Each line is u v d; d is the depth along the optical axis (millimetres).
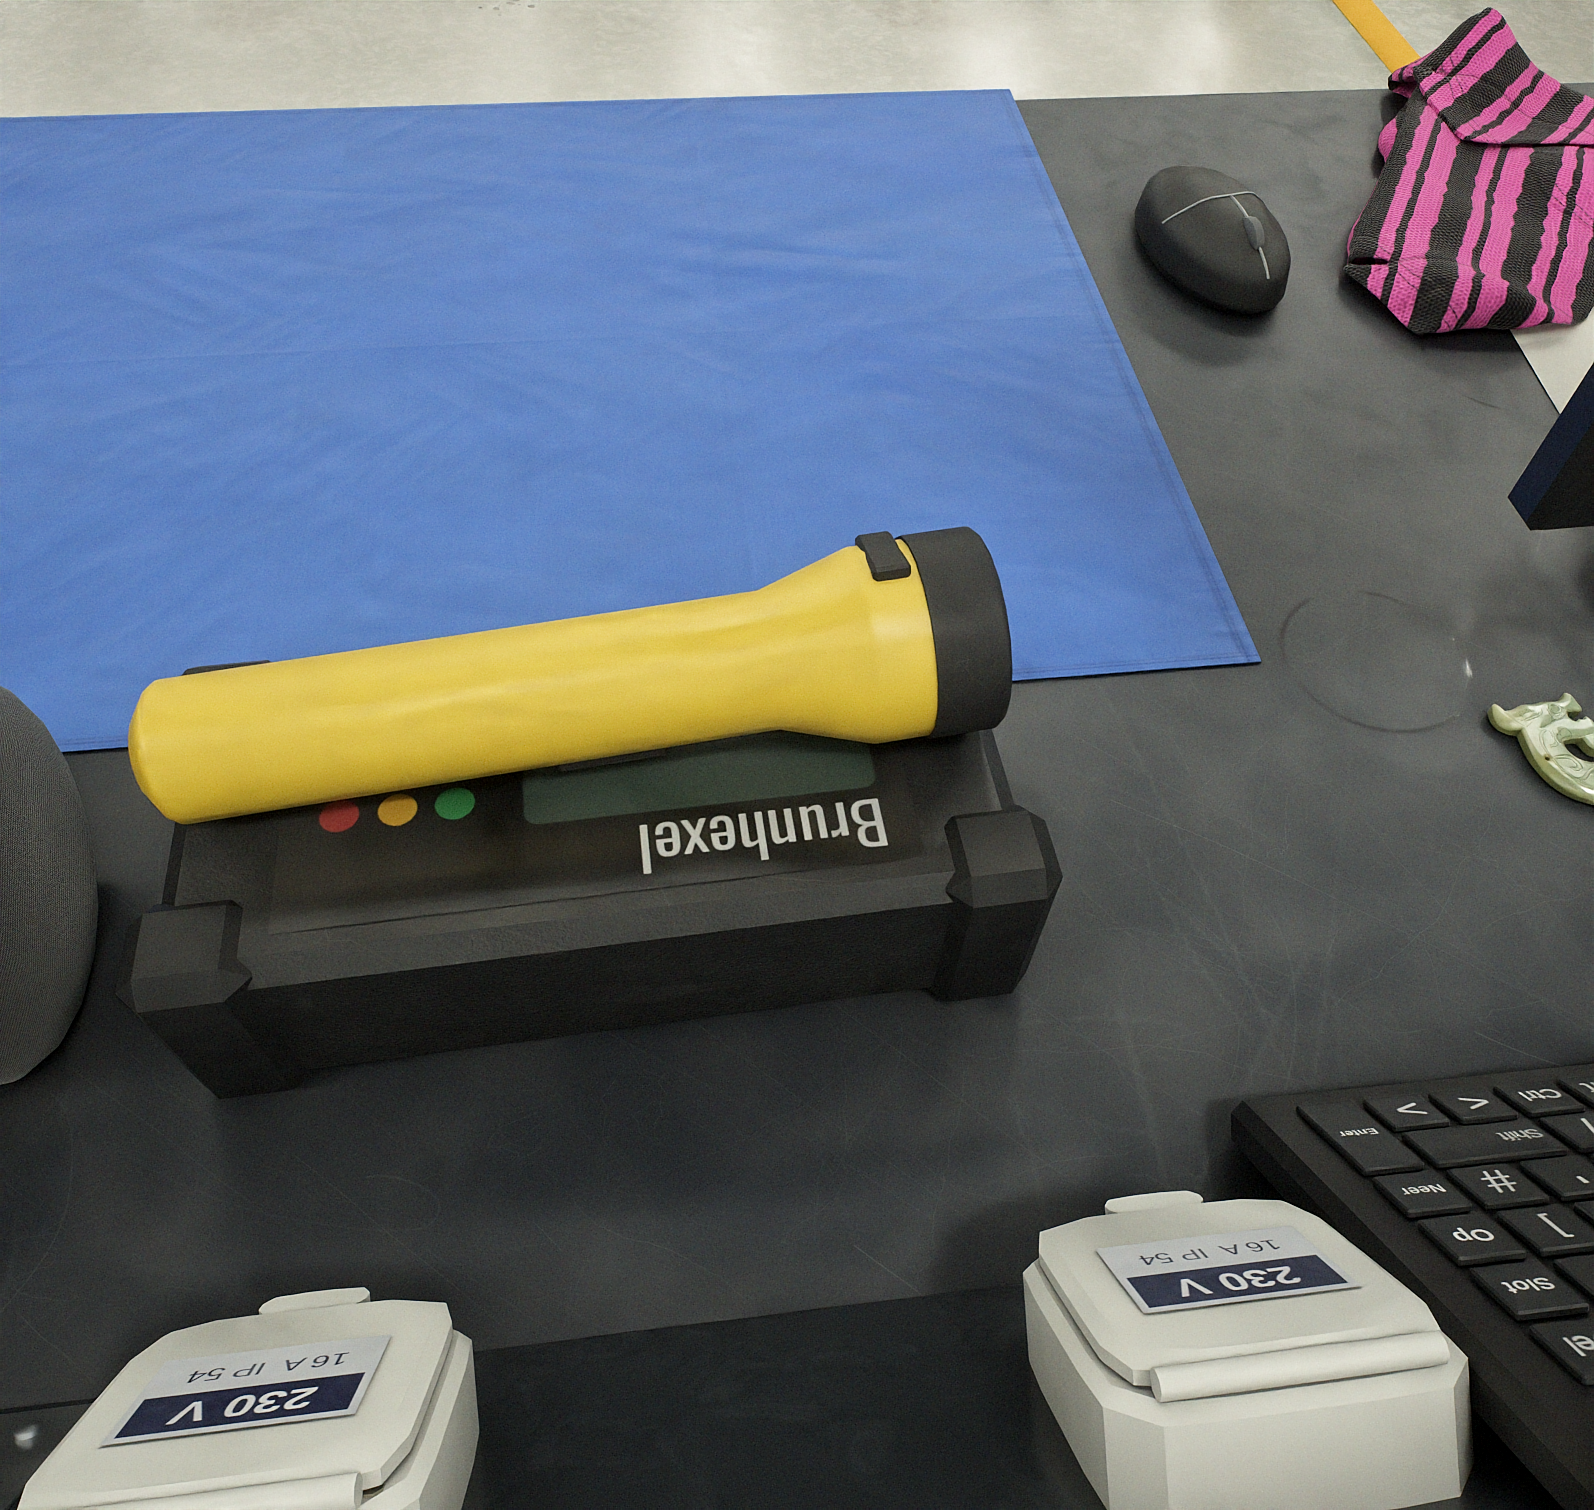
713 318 581
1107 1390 238
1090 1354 250
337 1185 343
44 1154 345
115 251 599
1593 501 320
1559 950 396
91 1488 220
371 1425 233
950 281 604
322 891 321
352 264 598
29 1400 309
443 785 342
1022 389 556
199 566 478
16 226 609
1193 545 500
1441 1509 232
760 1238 337
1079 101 716
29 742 344
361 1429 232
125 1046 365
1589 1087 341
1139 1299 257
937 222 635
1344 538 507
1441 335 591
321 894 320
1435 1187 297
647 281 597
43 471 507
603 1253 334
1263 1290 256
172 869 328
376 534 491
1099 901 402
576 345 566
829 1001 379
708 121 688
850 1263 334
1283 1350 236
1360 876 411
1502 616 483
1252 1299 253
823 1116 358
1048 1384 274
